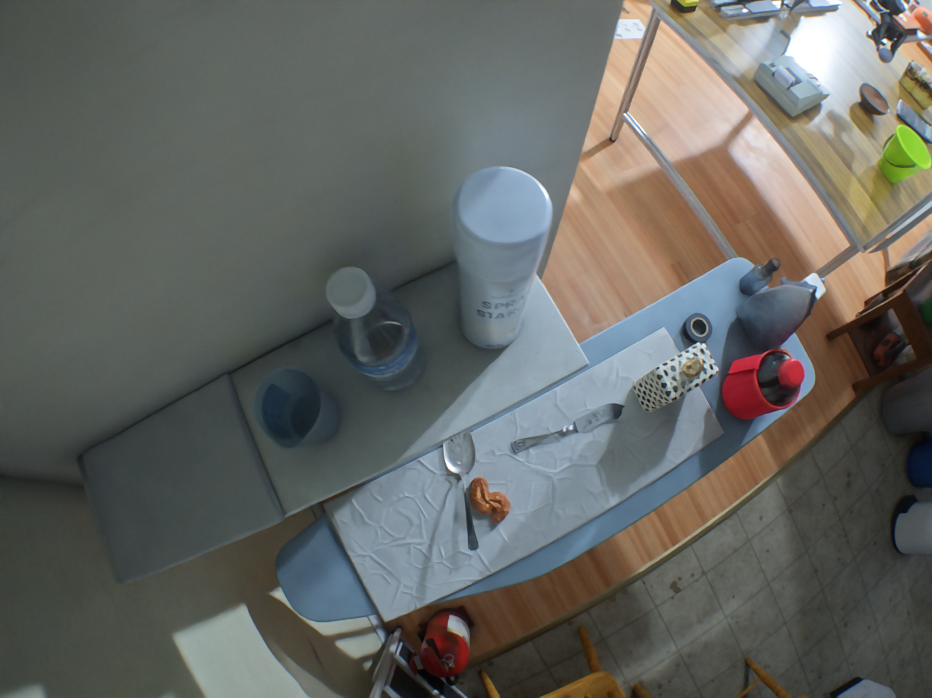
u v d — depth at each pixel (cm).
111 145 19.9
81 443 45.8
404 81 27.7
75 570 45.6
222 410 49.9
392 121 30.6
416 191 39.6
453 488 88.8
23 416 34.2
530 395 50.9
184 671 54.5
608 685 111.1
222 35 18.5
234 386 51.2
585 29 29.7
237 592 85.2
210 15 17.1
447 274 54.7
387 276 50.9
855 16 146.7
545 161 44.7
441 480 89.2
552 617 157.3
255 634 81.4
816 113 123.1
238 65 20.6
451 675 119.4
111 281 28.6
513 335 50.2
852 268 197.0
